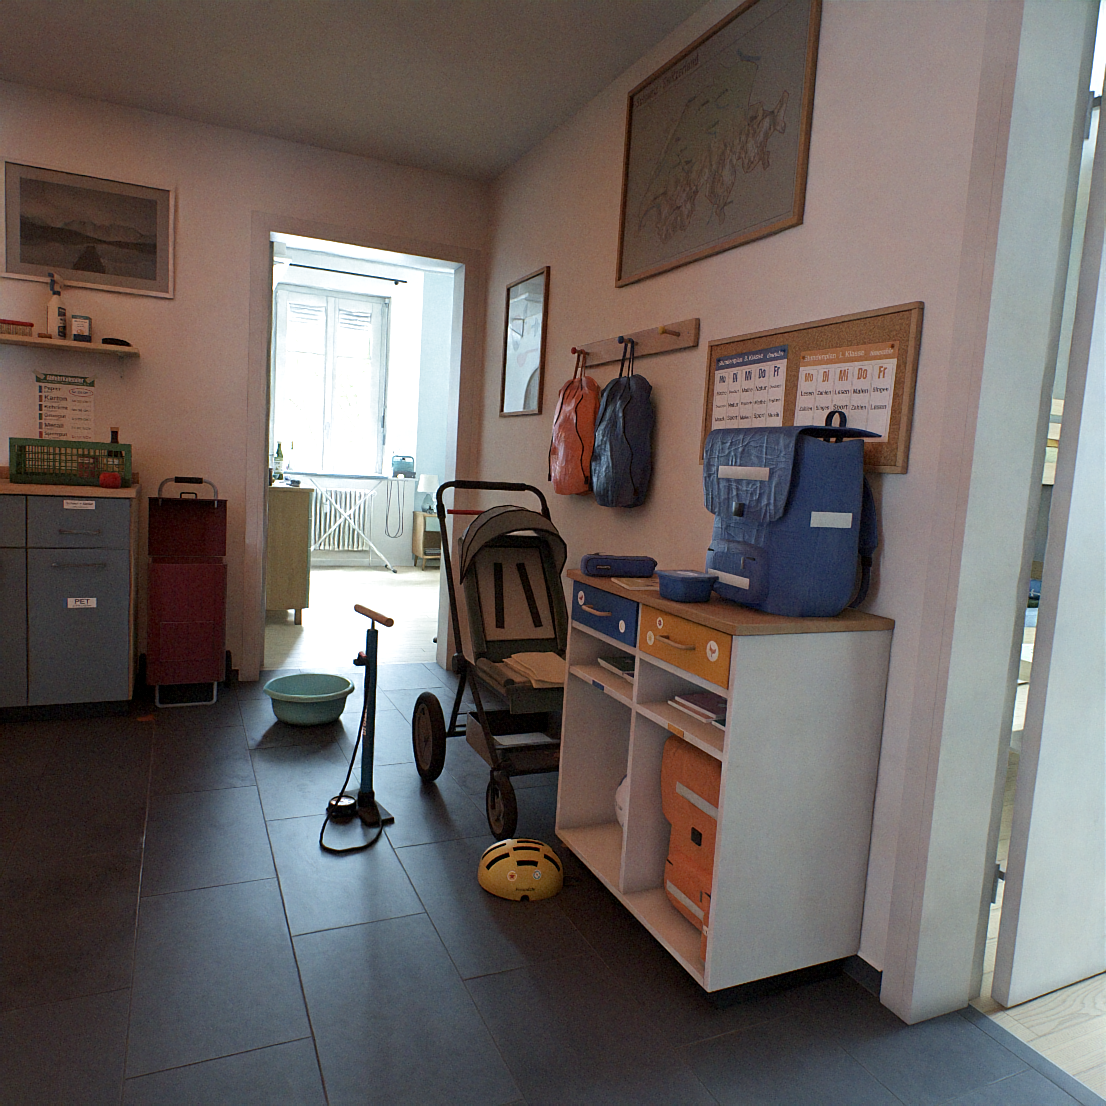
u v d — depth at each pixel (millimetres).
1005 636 1642
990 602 1611
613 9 2434
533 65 2806
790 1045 1582
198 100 3259
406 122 3350
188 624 3348
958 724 1615
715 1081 1476
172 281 3485
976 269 1540
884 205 1762
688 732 1717
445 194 3941
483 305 4085
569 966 1789
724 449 1814
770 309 2100
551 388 3334
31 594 2992
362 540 7968
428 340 8003
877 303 1777
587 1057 1517
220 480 3677
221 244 3565
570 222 3189
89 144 3322
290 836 2311
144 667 3483
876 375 1753
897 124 1733
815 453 1621
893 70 1744
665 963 1821
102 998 1596
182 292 3525
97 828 2289
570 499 3160
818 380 1912
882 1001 1724
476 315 4062
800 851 1690
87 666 3096
